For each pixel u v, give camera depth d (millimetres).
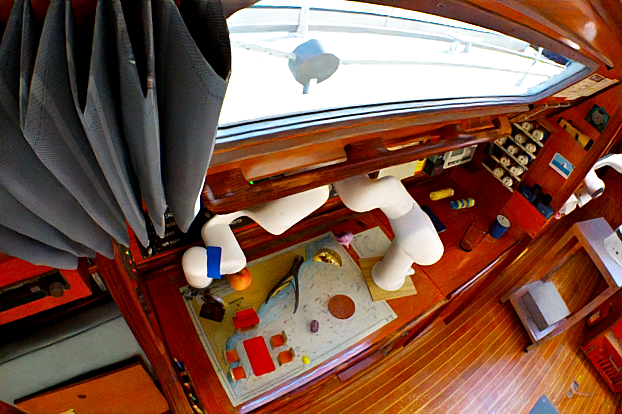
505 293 2290
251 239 1119
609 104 890
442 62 687
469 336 1974
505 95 598
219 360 835
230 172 420
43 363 676
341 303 1038
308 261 1141
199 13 111
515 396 1692
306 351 912
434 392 1669
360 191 707
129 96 84
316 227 1257
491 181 1488
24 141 79
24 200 80
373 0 172
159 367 600
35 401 667
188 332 869
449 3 194
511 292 2100
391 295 1094
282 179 453
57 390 717
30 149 85
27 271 344
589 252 1494
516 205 1312
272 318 964
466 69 1085
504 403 1653
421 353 1840
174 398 575
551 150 1173
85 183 113
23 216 100
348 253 1201
